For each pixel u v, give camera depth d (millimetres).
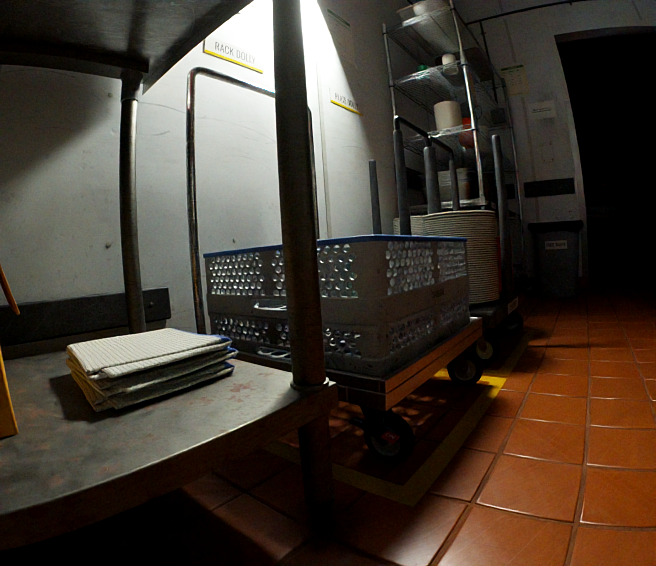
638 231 5586
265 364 707
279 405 378
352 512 475
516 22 2353
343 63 1604
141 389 404
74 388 427
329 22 1521
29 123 634
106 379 383
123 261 760
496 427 685
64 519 190
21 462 224
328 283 633
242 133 1147
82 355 428
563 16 2088
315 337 421
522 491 461
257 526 450
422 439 684
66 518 191
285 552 396
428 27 1993
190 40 676
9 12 381
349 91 1638
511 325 1444
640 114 4695
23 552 301
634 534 289
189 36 669
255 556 387
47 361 565
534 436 617
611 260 6002
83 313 746
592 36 2065
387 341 587
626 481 402
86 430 304
